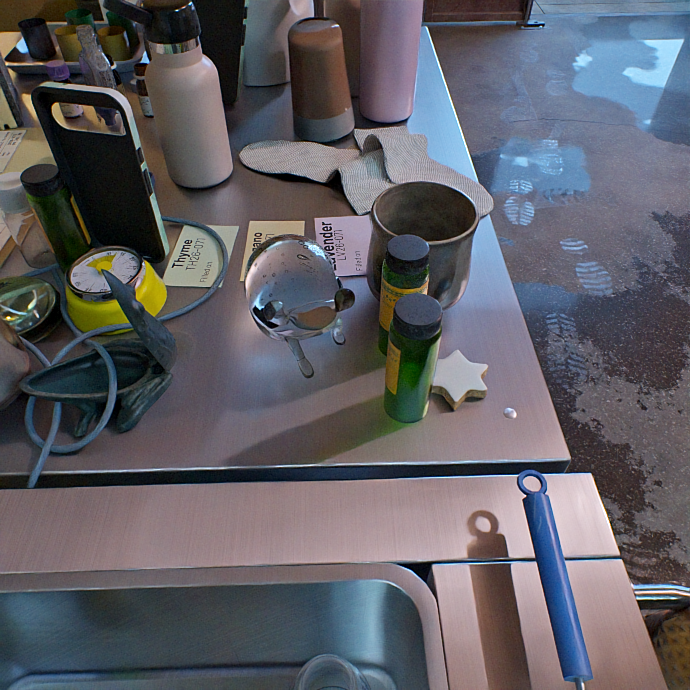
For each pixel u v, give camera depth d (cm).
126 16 49.1
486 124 247.8
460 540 33.8
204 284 51.7
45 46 83.6
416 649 33.3
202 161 59.4
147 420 42.0
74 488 36.2
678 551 122.7
